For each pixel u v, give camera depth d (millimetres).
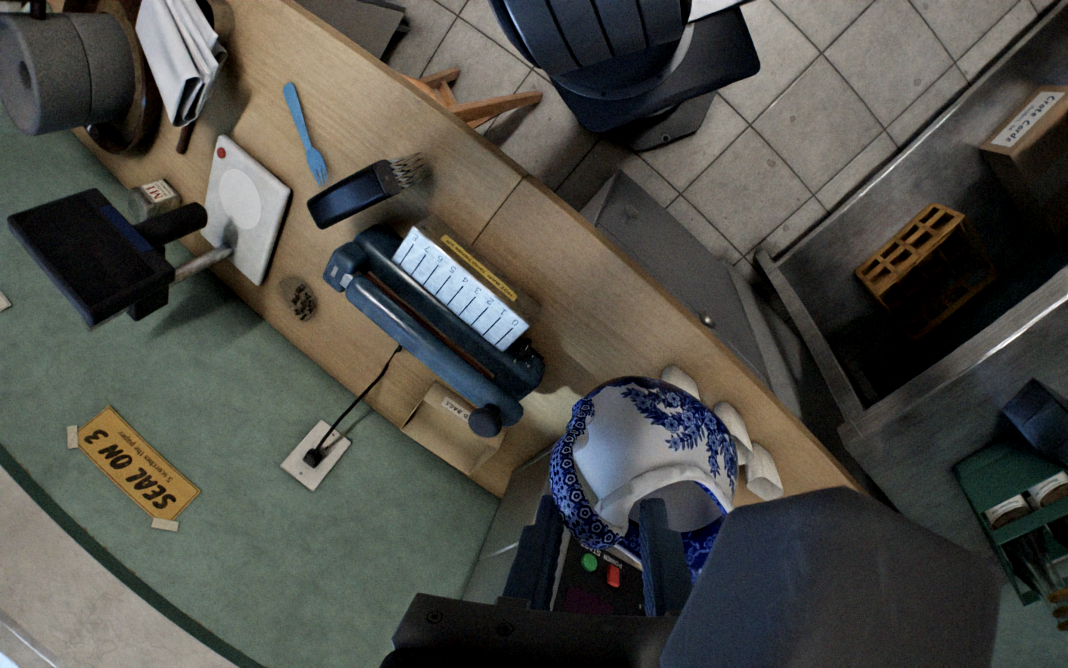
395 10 1010
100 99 460
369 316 499
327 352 725
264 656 407
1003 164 670
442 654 90
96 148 636
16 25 312
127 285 353
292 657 427
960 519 517
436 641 92
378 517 645
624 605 425
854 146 984
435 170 496
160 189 602
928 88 830
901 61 823
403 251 497
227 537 476
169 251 673
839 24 834
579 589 407
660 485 179
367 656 485
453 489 772
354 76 454
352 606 523
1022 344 358
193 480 492
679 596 117
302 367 733
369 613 530
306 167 538
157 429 496
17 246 460
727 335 727
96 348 489
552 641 93
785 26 883
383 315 492
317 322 692
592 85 358
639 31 210
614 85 359
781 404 561
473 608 105
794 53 913
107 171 658
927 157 782
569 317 556
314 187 552
